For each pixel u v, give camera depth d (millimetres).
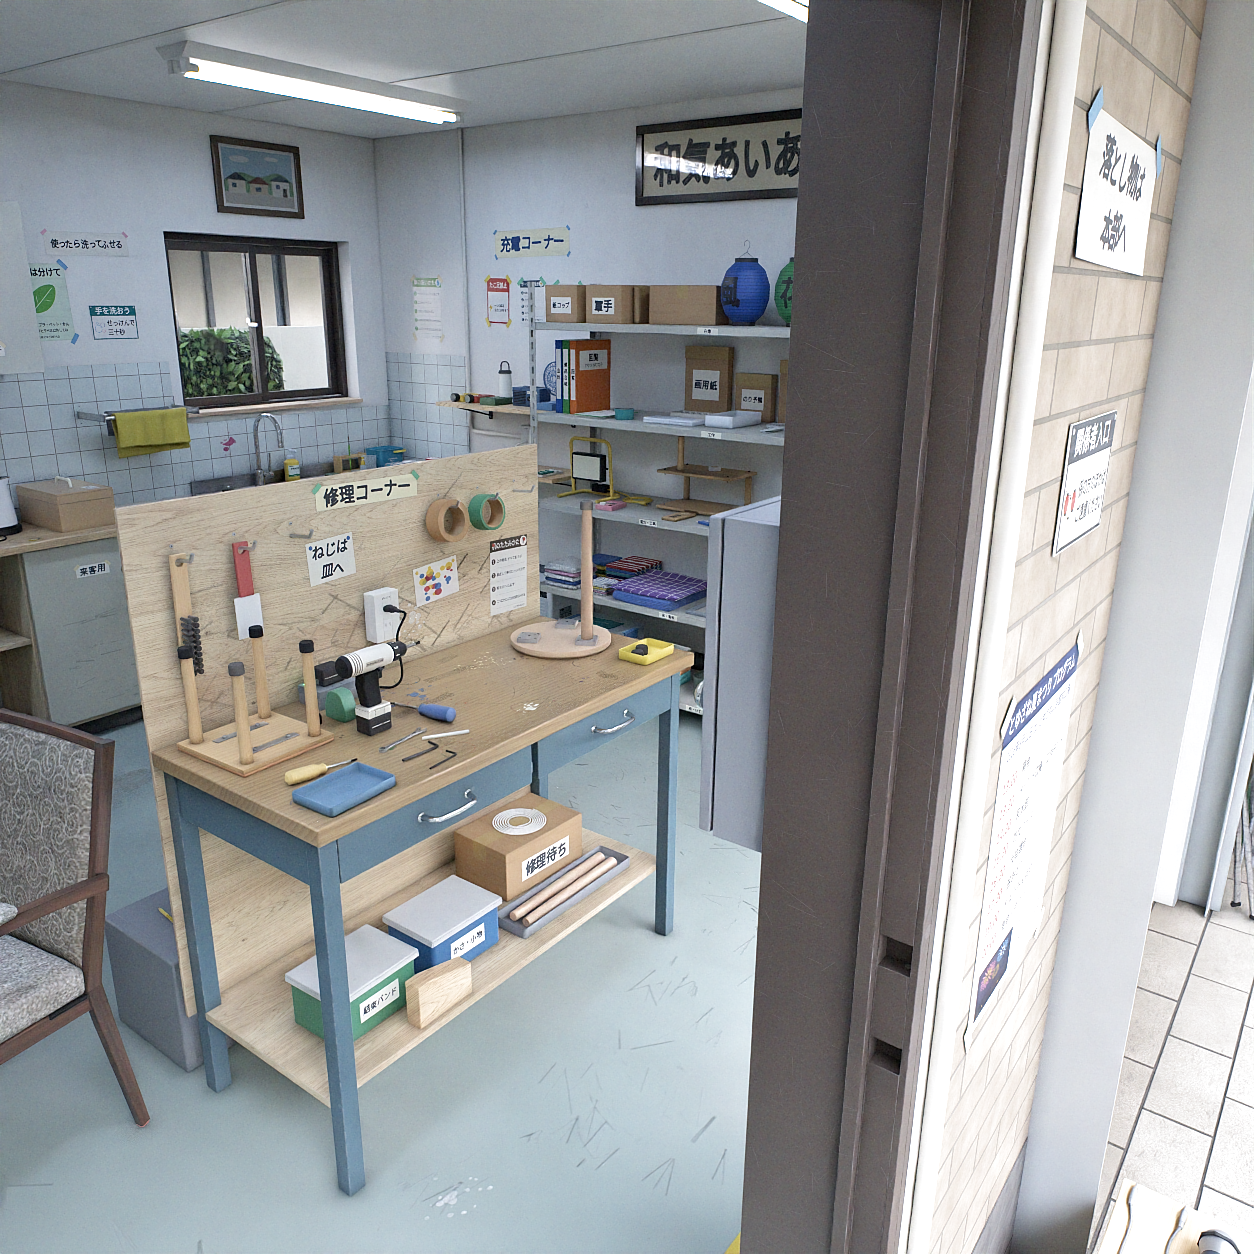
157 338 4518
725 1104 2325
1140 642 1415
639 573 4594
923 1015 1052
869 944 1019
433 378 5360
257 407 4947
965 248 820
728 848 3409
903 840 982
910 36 807
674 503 4432
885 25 816
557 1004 2648
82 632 4056
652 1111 2303
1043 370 951
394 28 3061
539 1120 2275
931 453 876
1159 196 1195
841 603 961
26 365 3807
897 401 883
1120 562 1406
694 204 4225
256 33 3136
